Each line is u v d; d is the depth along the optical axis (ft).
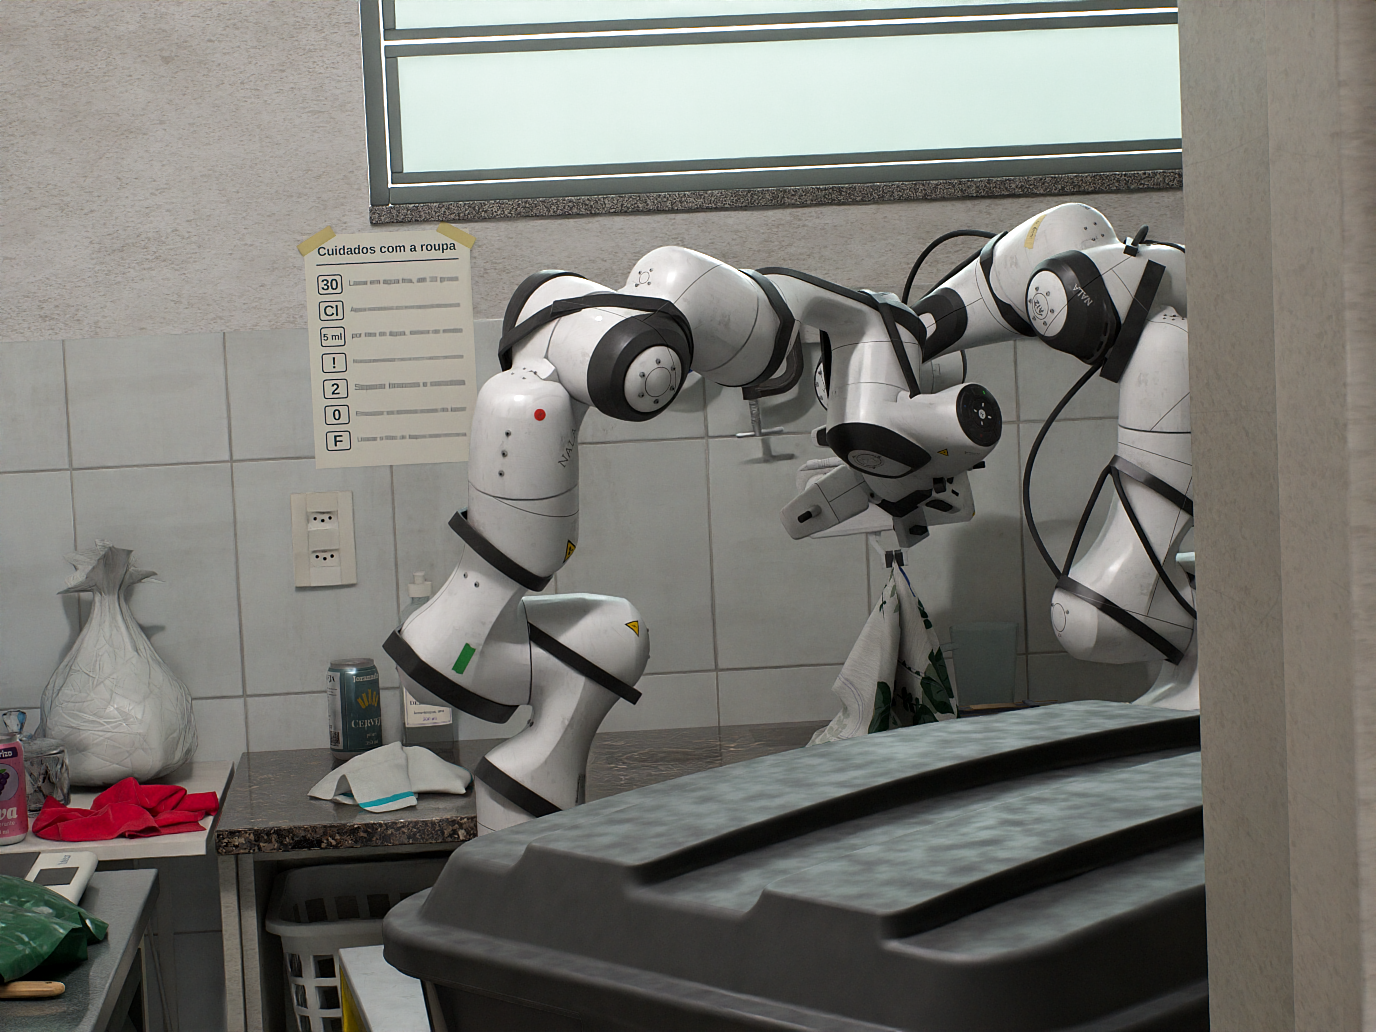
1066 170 14.947
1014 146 14.962
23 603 14.652
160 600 14.692
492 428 11.132
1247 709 4.238
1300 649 2.927
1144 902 6.723
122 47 14.487
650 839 7.472
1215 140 4.253
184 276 14.589
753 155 14.904
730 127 14.887
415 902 7.904
